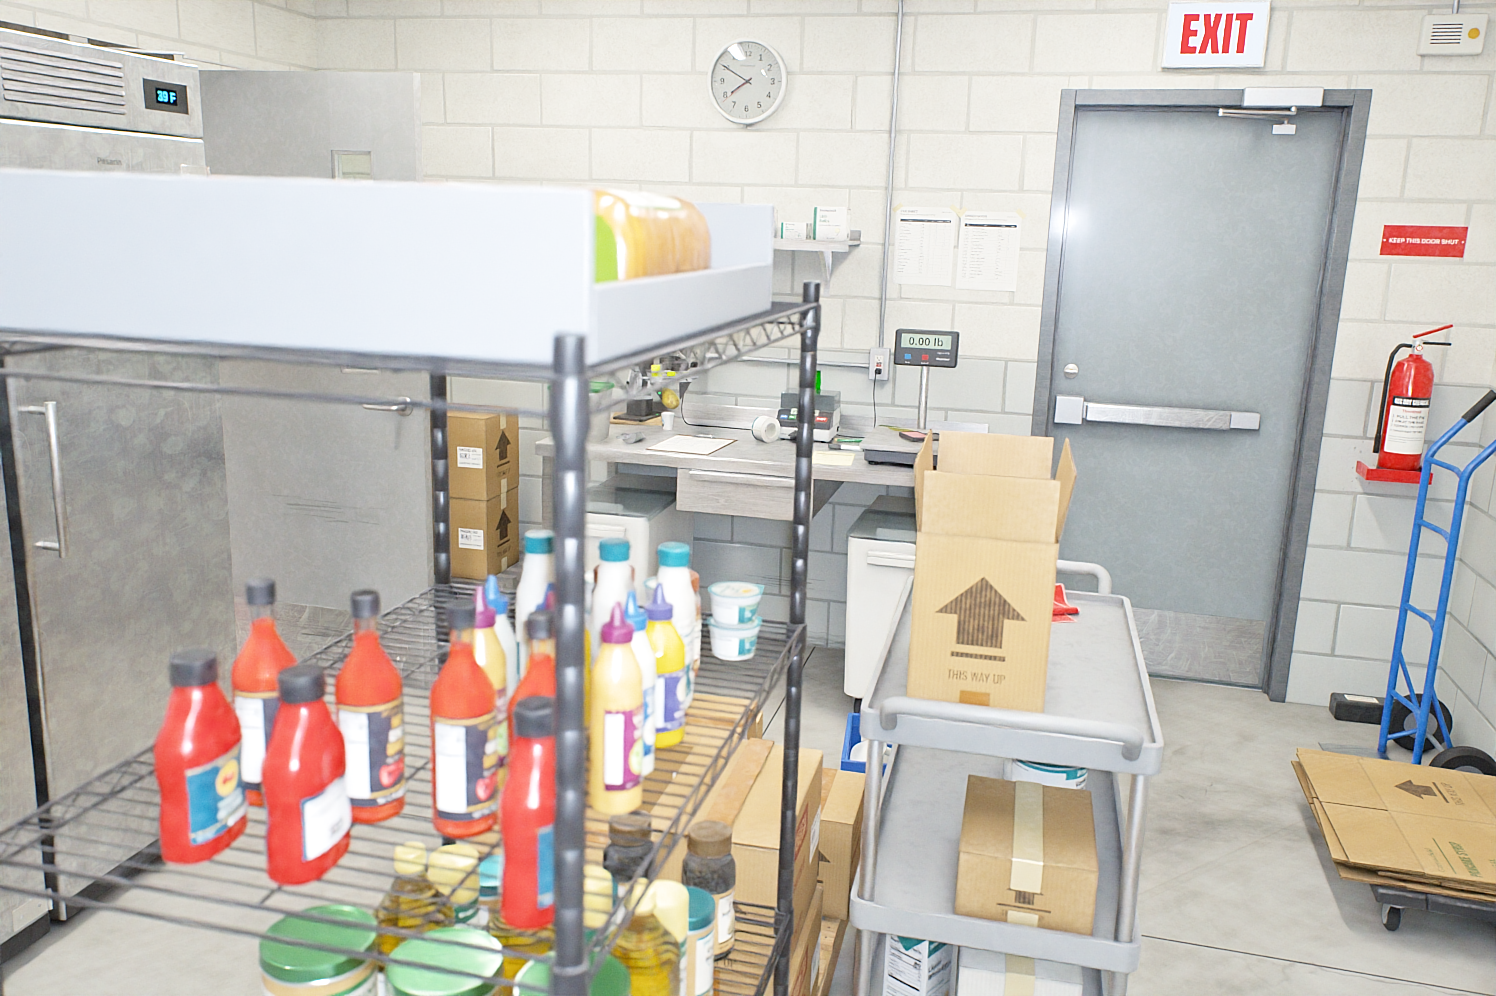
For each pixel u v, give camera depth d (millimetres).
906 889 2162
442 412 1865
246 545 4395
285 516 4328
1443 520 4228
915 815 2431
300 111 3988
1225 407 4431
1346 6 3983
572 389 854
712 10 4487
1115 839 2363
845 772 2976
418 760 3790
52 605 2710
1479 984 2842
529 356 928
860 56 4389
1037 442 2267
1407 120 4005
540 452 4202
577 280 906
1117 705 2117
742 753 2321
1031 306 4422
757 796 2161
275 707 1179
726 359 1241
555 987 963
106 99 2741
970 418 4559
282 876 1059
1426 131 3998
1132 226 4382
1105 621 2566
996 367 4497
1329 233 4192
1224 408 4433
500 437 4638
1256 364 4375
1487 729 3859
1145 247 4386
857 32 4375
